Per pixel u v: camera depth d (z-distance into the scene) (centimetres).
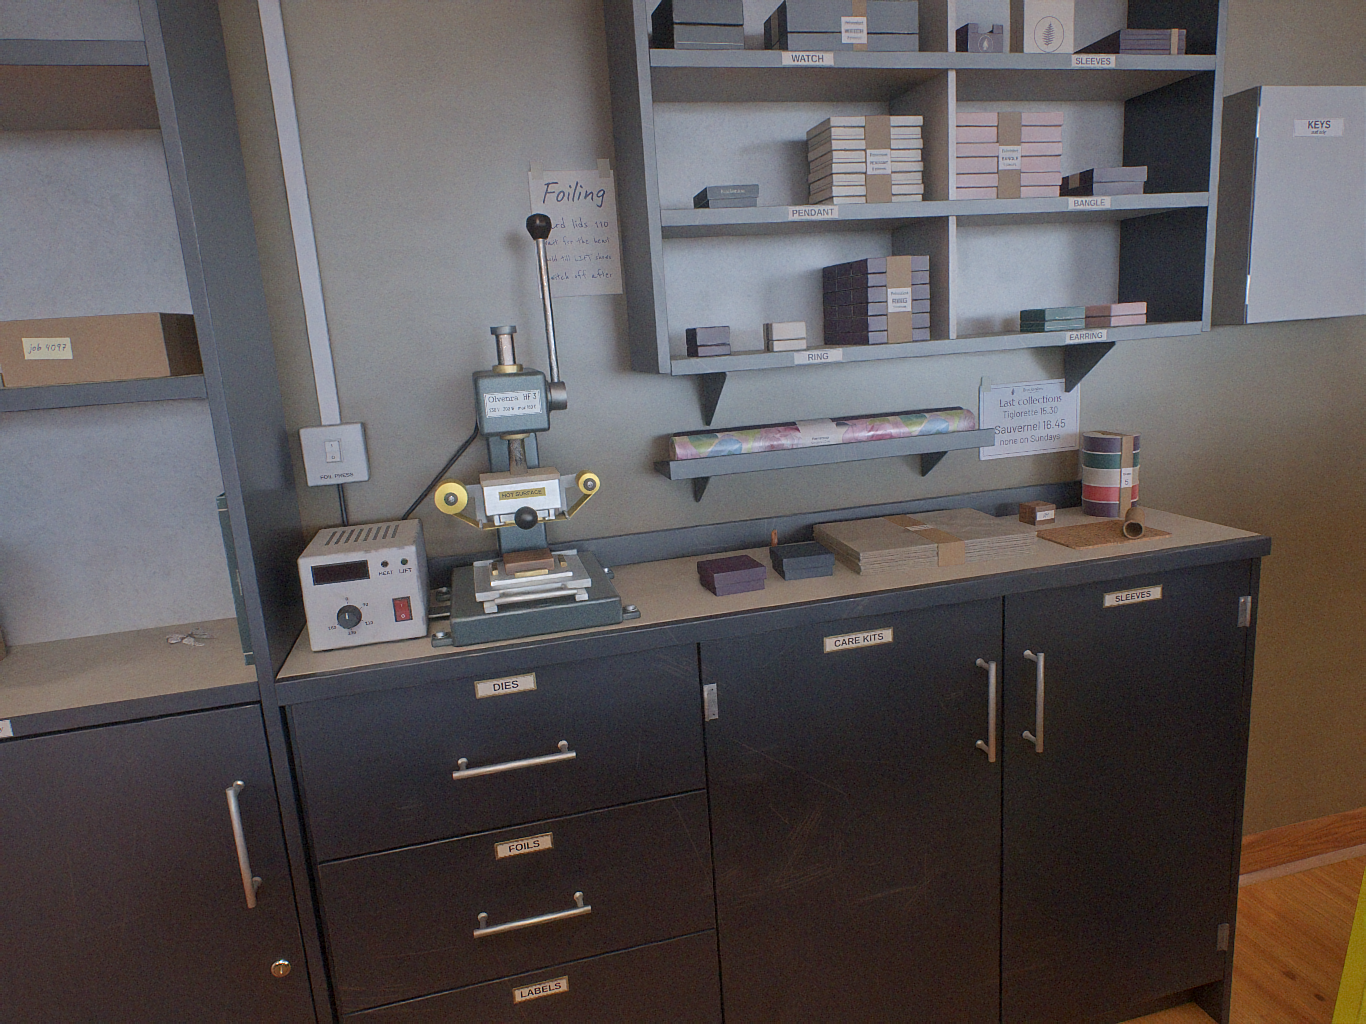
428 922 115.4
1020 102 149.4
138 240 119.4
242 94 121.4
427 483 137.1
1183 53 136.4
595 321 139.1
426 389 134.6
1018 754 134.7
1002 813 136.3
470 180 130.8
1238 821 149.0
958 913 137.4
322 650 113.5
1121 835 142.9
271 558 110.7
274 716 105.7
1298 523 182.9
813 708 124.2
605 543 144.5
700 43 118.2
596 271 137.5
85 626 126.4
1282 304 159.7
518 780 115.0
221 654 114.9
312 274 126.1
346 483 134.1
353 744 108.7
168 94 91.6
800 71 123.0
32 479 121.4
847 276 136.2
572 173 133.9
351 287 129.3
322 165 125.5
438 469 137.2
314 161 125.1
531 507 118.3
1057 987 145.4
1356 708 196.8
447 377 135.0
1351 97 155.3
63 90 98.8
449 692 110.6
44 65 88.6
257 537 105.0
